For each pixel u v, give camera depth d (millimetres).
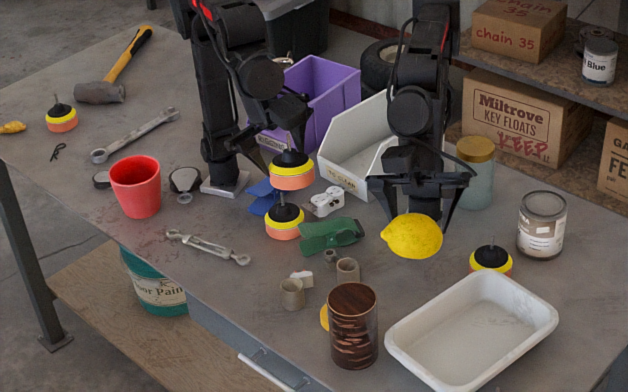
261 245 1609
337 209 1683
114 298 2436
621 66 2774
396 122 1258
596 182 2888
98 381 2464
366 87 3441
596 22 3287
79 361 2535
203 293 1511
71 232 3063
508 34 2817
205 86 1588
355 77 1894
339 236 1601
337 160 1794
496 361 1328
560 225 1477
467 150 1589
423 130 1281
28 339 2624
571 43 2928
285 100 1316
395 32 4111
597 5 3245
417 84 1314
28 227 3105
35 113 2091
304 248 1583
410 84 1317
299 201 1714
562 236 1504
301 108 1303
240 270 1555
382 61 3349
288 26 3787
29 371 2510
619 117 2577
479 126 3089
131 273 2311
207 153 1672
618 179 2755
